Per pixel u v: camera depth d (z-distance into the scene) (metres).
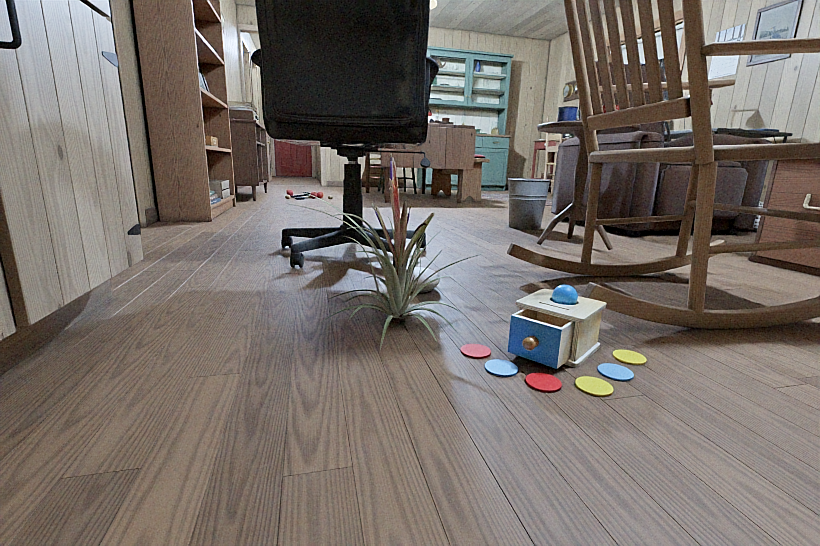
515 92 6.808
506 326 0.980
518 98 6.846
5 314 0.609
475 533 0.425
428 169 6.288
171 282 1.246
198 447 0.538
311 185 6.621
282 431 0.576
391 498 0.466
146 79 2.230
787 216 1.114
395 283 0.942
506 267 1.561
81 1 0.840
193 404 0.632
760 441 0.585
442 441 0.565
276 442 0.553
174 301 1.082
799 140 3.378
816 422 0.634
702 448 0.566
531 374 0.745
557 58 6.566
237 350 0.815
